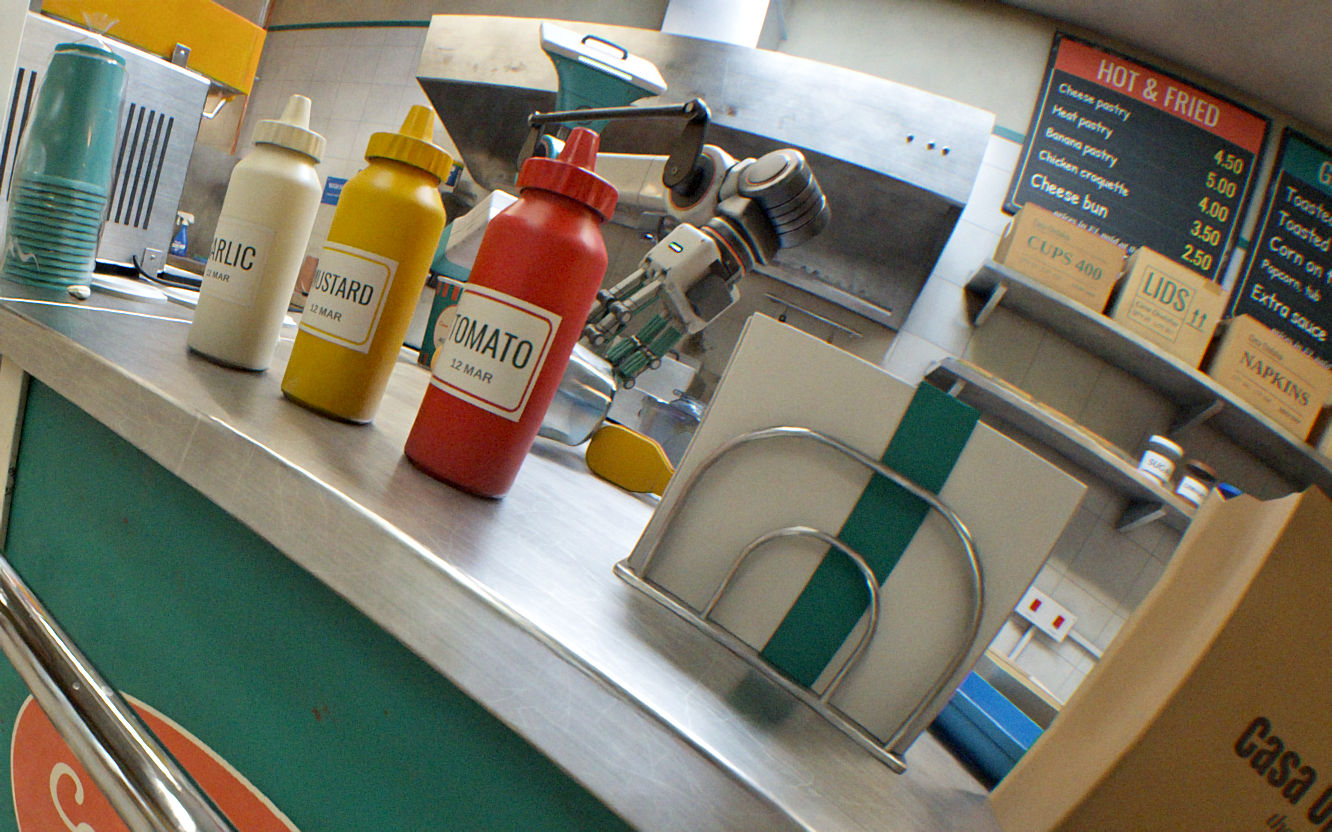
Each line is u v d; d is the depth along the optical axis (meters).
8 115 0.627
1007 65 0.696
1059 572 0.904
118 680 0.416
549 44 0.882
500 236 0.234
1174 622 0.084
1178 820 0.066
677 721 0.145
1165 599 0.091
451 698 0.230
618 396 1.609
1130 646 0.104
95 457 0.400
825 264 1.310
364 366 0.316
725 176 0.435
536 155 0.767
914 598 0.152
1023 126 0.726
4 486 0.495
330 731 0.281
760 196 0.390
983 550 0.130
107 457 0.389
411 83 2.320
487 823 0.222
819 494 0.177
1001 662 0.292
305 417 0.320
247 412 0.296
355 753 0.271
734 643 0.204
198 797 0.155
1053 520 0.108
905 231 1.089
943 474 0.138
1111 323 0.611
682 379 1.478
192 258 3.208
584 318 0.237
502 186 2.114
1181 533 0.585
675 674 0.170
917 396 0.141
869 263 1.202
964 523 0.134
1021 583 0.119
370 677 0.259
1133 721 0.089
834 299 1.315
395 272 0.289
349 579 0.226
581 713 0.164
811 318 1.407
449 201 2.265
